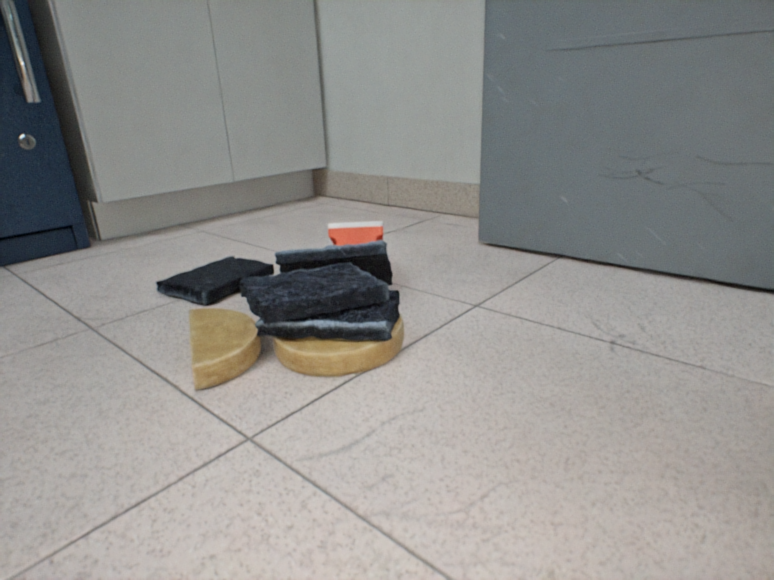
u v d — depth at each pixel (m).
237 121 1.094
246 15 1.058
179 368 0.504
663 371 0.465
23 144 0.822
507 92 0.754
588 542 0.293
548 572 0.275
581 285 0.676
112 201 0.940
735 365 0.470
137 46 0.914
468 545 0.294
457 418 0.409
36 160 0.843
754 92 0.571
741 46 0.566
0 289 0.748
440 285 0.696
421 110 1.083
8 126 0.806
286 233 1.000
